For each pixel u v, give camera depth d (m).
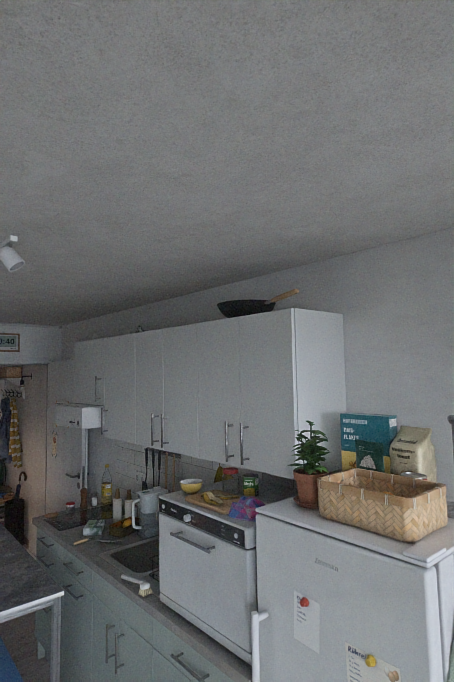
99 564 2.224
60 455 3.883
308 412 1.681
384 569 1.057
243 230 1.523
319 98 0.796
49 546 2.705
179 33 0.639
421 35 0.654
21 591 2.112
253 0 0.586
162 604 1.829
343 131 0.907
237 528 1.477
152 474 2.973
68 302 2.965
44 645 2.793
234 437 1.876
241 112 0.833
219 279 2.318
